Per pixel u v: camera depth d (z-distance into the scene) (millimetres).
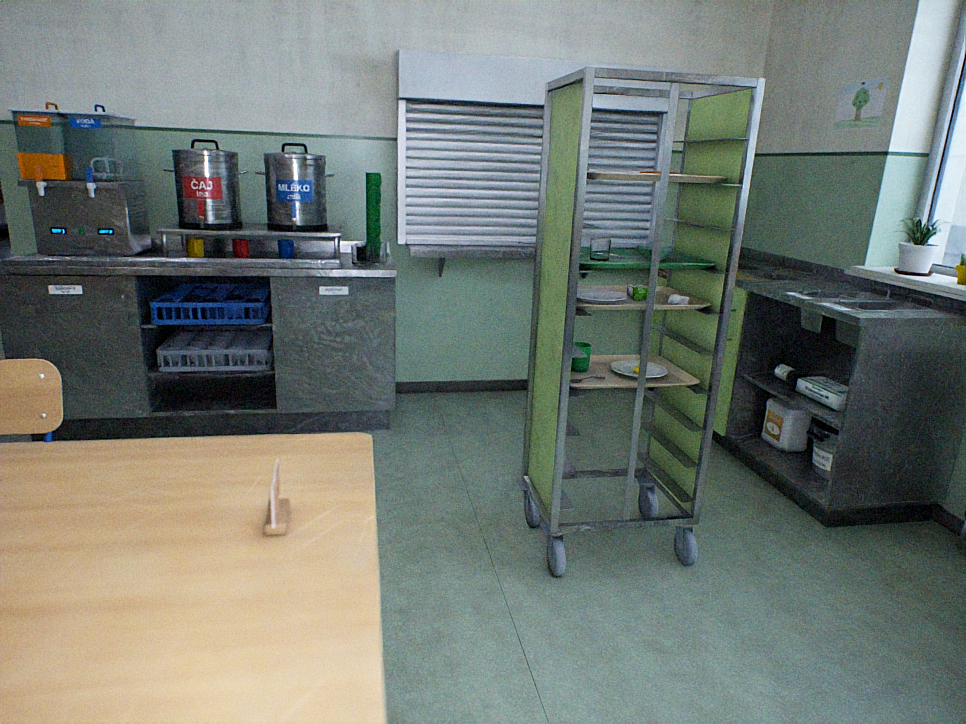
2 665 719
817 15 3286
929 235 2700
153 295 3153
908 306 2592
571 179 1951
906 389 2421
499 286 3819
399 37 3347
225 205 3053
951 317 2361
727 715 1666
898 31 2803
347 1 3260
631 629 1966
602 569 2255
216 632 781
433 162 3520
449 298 3787
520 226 3688
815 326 2697
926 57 2774
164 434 3170
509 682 1746
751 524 2583
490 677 1761
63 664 723
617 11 3496
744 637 1950
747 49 3674
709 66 3665
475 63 3298
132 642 760
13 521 996
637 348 4090
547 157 2178
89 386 2989
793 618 2042
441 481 2836
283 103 3342
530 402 2425
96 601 827
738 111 1943
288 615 814
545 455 2270
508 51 3458
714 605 2089
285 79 3312
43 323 2878
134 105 3228
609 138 3665
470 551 2331
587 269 1964
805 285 2715
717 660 1854
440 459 3047
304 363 3133
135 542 955
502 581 2169
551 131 2137
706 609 2069
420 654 1833
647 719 1645
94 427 3102
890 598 2158
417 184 3537
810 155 3354
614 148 3679
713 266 2093
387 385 3237
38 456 1209
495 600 2073
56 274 2818
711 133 2091
